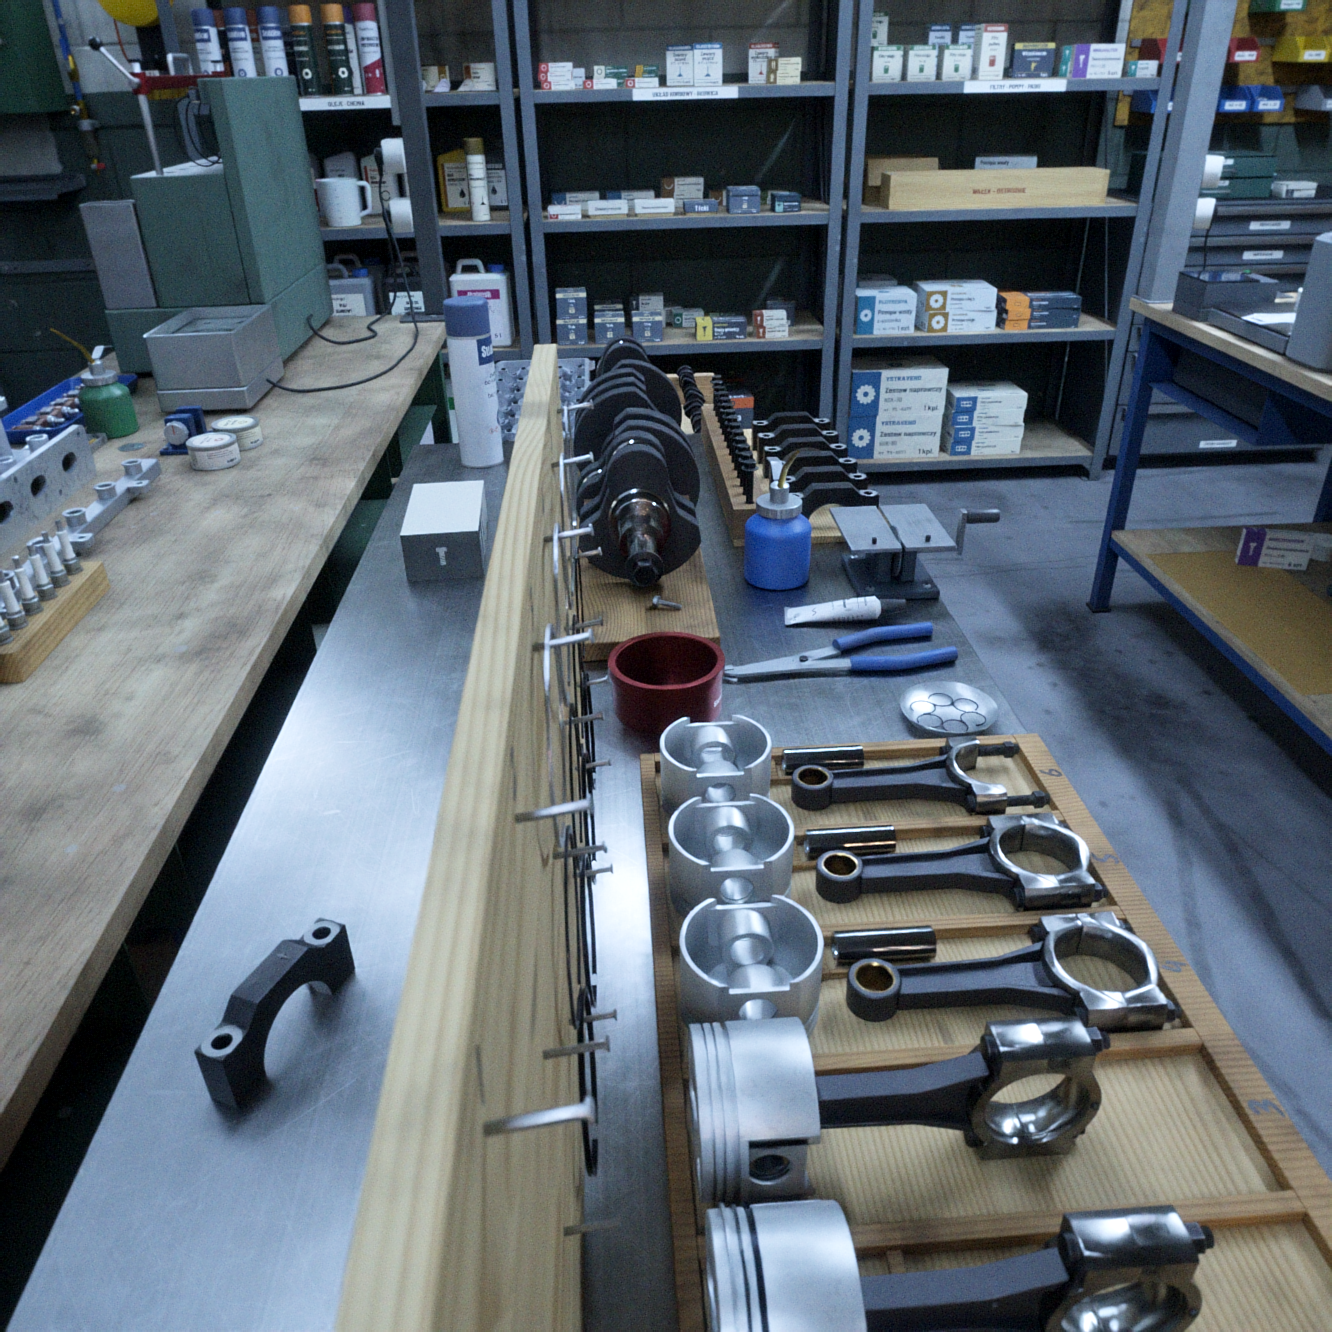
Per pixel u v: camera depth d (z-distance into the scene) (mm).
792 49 3593
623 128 3682
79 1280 528
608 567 1152
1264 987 1768
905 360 3810
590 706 837
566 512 742
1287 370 2017
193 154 3180
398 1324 158
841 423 3719
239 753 1238
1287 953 1833
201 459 1512
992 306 3584
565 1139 446
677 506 1142
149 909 978
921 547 1151
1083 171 3386
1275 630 2338
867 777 838
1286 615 2399
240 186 1837
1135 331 3680
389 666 1071
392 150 2236
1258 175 3486
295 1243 544
